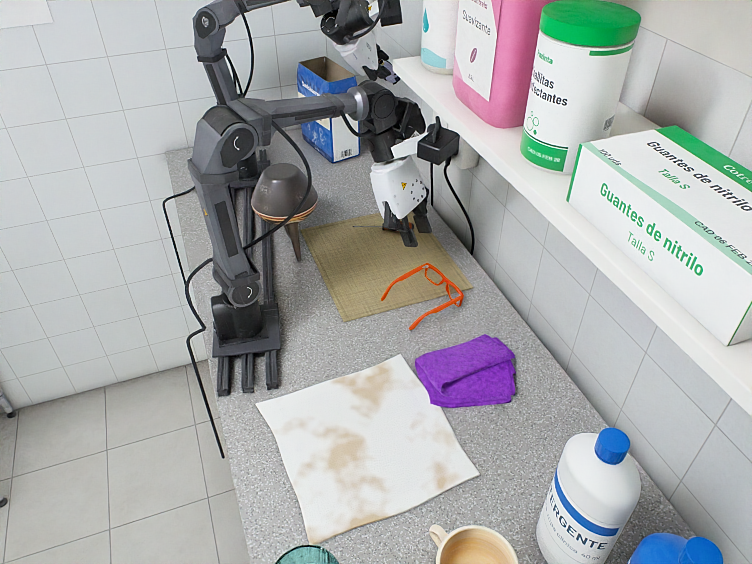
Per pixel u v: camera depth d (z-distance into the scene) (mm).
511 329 1188
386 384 1077
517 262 1278
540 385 1079
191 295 2123
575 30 592
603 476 680
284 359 1129
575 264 1078
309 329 1190
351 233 1433
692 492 923
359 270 1326
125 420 2116
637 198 546
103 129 1662
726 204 523
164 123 1713
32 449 2024
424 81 910
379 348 1150
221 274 1039
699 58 728
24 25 1440
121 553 1752
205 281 1303
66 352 2080
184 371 2291
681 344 509
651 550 624
